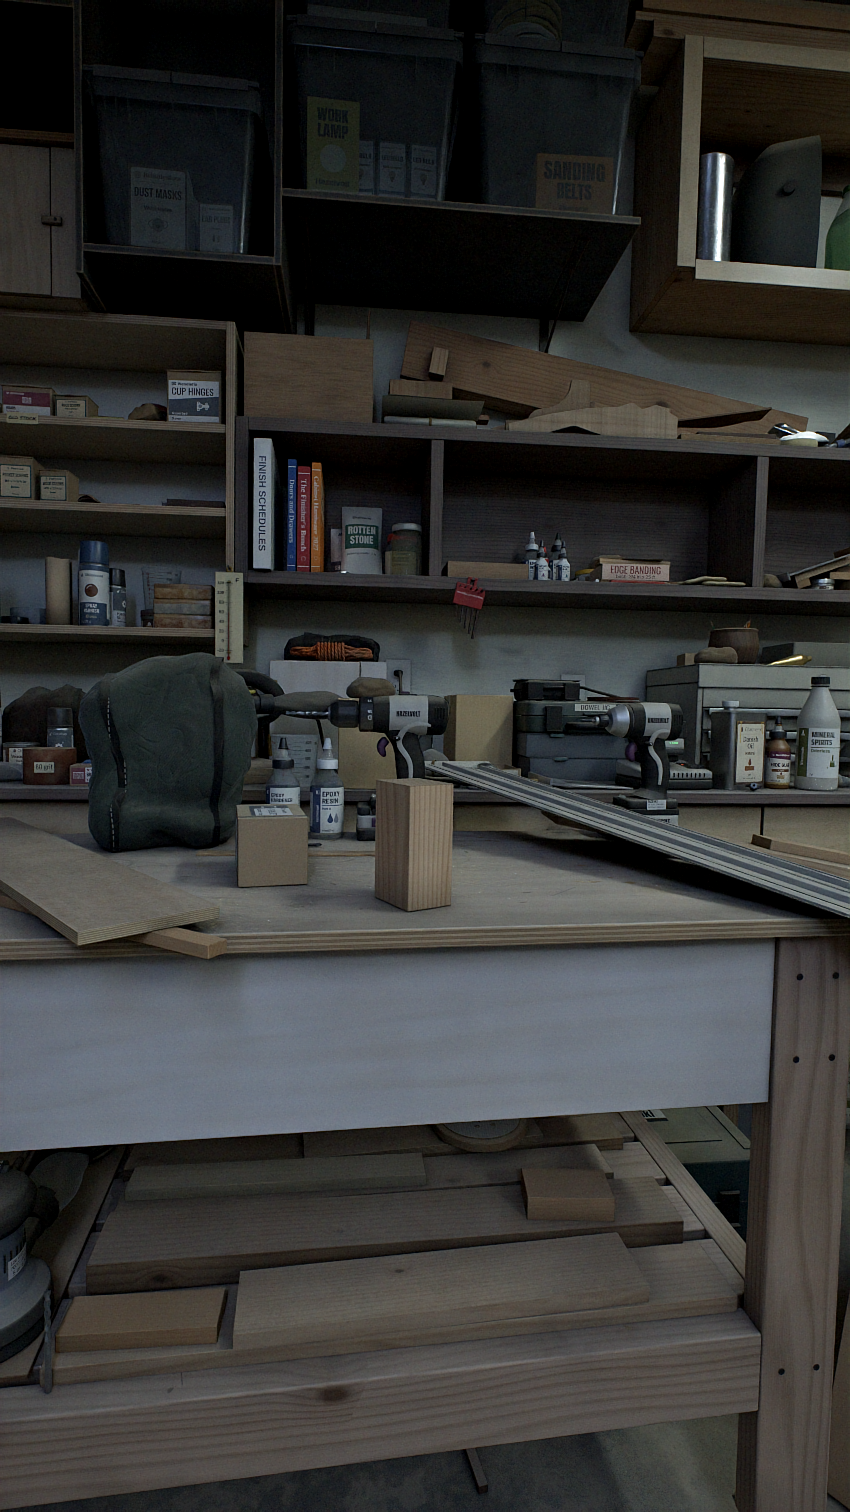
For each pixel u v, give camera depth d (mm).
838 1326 1251
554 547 1935
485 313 1944
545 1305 788
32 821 1393
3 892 749
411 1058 723
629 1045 756
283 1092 707
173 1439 704
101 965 676
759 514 1800
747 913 762
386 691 1456
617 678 2045
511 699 1807
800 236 1730
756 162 1777
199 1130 697
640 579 1814
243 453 1679
